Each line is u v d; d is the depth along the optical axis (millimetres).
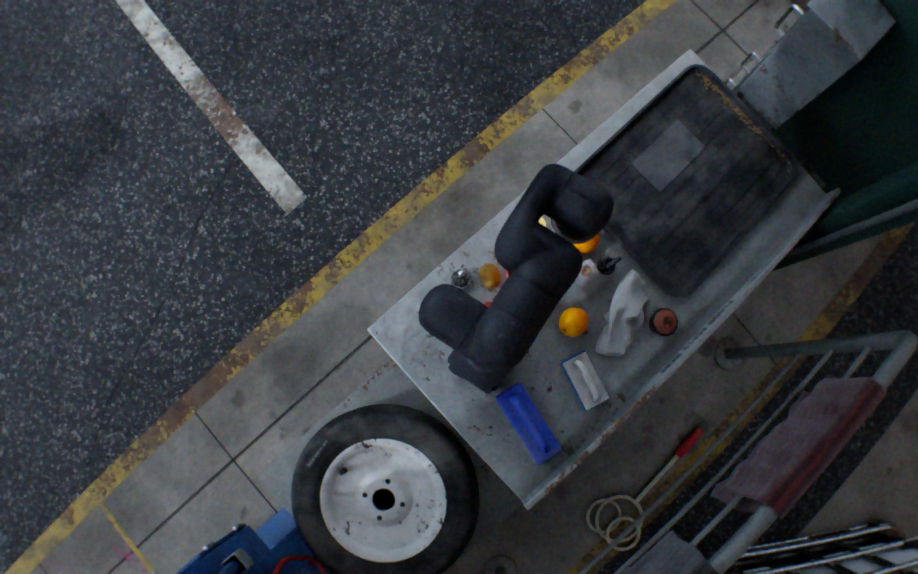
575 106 2305
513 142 2278
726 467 1420
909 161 1349
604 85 2320
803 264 2238
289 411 2122
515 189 2252
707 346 2186
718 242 1419
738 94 1763
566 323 1328
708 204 1431
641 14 2371
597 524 2071
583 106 2304
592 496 2102
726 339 2183
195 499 2065
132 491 2061
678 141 1450
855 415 1106
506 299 827
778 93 1364
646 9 2376
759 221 1434
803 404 1301
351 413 1520
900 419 2163
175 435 2097
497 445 1348
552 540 2077
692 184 1438
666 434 2138
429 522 1494
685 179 1439
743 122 1465
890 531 2005
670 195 1430
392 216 2228
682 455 2097
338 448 1492
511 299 823
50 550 2009
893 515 2106
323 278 2191
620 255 1414
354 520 1497
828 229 1380
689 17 2377
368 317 2175
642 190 1432
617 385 1372
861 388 1139
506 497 1601
